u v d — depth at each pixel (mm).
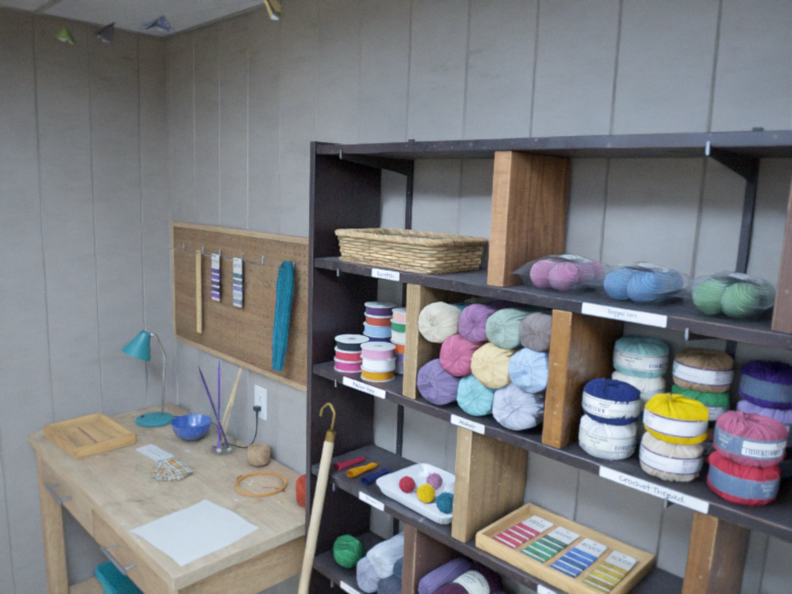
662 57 1170
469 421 1277
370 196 1690
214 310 2390
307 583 1633
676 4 1142
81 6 2079
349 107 1789
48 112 2253
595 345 1180
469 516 1322
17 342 2292
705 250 1151
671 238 1193
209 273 2389
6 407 2295
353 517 1826
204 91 2340
